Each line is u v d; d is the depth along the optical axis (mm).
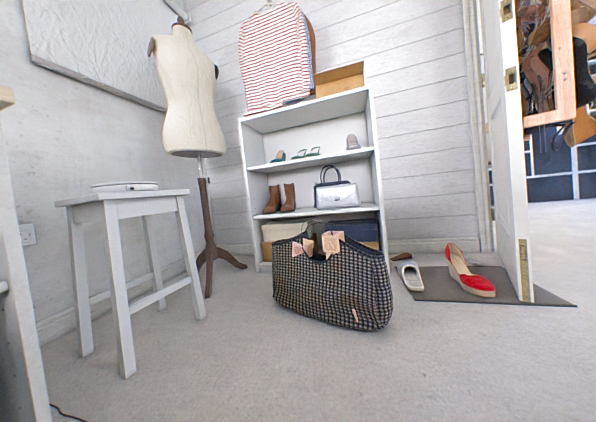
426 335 611
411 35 1223
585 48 589
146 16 1334
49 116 866
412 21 1216
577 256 1001
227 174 1702
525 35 948
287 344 639
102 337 784
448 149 1212
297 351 606
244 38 1333
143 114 1268
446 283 879
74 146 935
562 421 373
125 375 576
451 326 636
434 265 1083
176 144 1041
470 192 1193
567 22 586
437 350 554
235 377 542
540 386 436
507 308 688
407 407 424
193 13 1688
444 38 1174
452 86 1179
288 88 1270
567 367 469
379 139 1321
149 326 822
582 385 428
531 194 2523
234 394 496
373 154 1074
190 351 657
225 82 1645
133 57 1220
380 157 1327
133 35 1235
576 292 730
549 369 469
